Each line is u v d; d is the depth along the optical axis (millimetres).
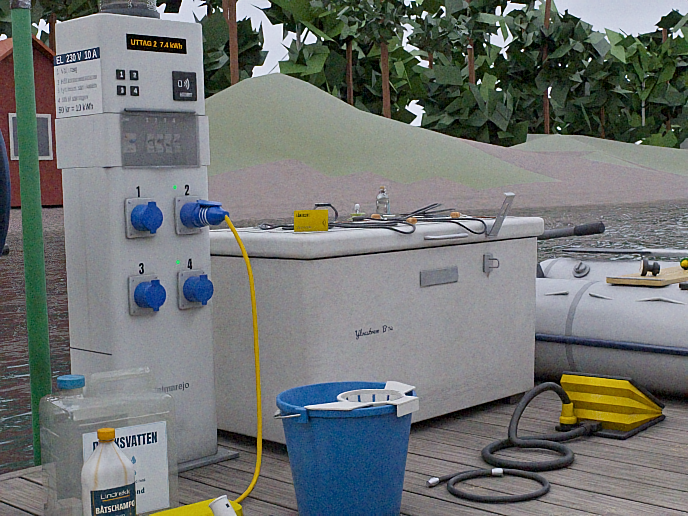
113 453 1888
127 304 2453
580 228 3867
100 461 1871
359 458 2038
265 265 2640
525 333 3198
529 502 2237
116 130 2416
